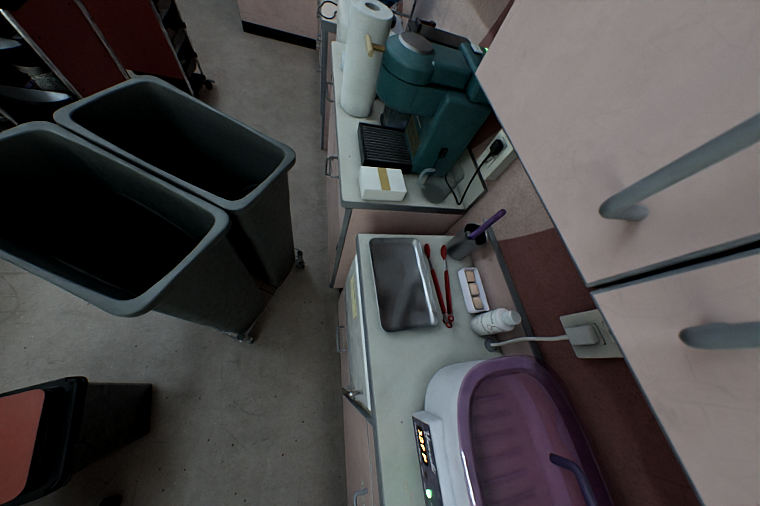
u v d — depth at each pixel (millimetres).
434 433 360
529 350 496
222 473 942
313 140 1921
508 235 569
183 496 888
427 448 373
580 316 386
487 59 261
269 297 1288
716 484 113
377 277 567
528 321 515
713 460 114
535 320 501
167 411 980
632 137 143
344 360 985
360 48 602
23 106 958
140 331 1074
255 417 1046
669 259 128
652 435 328
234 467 958
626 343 146
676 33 125
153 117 696
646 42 136
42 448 559
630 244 144
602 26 157
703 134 117
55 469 568
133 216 766
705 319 116
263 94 2009
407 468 417
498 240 600
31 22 744
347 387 678
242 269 737
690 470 121
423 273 601
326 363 1217
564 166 181
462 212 720
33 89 851
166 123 733
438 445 354
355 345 668
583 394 412
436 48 496
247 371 1113
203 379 1057
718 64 112
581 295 414
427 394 446
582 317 383
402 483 406
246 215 611
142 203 683
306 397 1129
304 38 2450
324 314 1325
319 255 1478
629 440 352
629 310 144
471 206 695
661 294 131
